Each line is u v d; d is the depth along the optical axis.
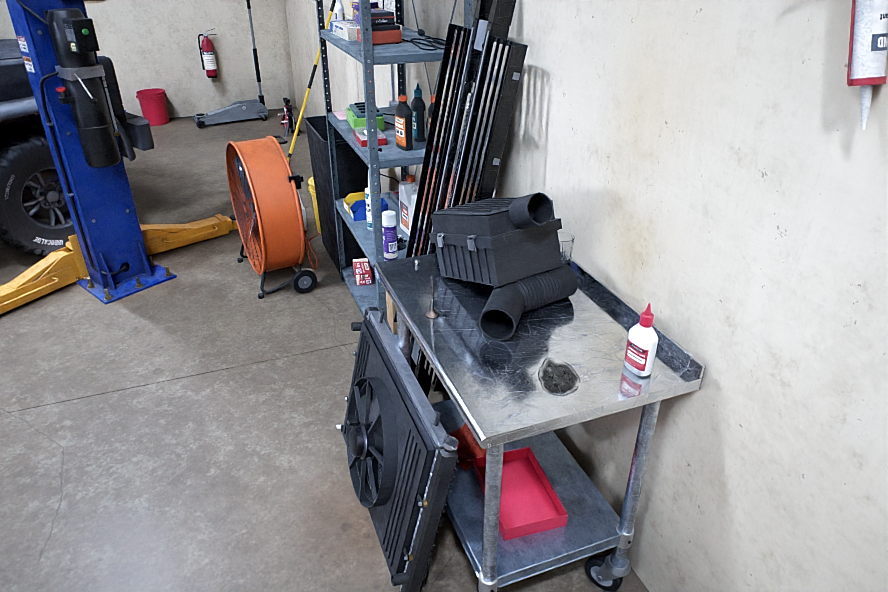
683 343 1.646
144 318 3.479
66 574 2.061
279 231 3.438
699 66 1.420
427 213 2.627
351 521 2.264
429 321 1.765
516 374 1.550
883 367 1.125
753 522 1.511
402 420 1.944
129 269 3.833
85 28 2.959
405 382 2.009
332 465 2.507
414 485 1.838
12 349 3.209
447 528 2.238
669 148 1.564
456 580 2.054
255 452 2.569
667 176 1.590
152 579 2.049
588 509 1.936
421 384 2.743
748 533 1.534
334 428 2.698
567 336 1.699
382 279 1.998
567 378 1.535
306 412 2.789
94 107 3.198
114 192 3.614
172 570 2.080
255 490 2.390
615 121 1.754
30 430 2.674
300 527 2.240
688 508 1.746
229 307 3.586
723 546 1.632
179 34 7.084
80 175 3.439
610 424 2.067
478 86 2.189
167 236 4.155
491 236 1.698
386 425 1.976
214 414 2.775
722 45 1.346
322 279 3.884
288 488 2.400
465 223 1.788
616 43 1.687
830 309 1.209
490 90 2.118
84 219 3.529
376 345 2.214
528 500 1.964
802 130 1.198
